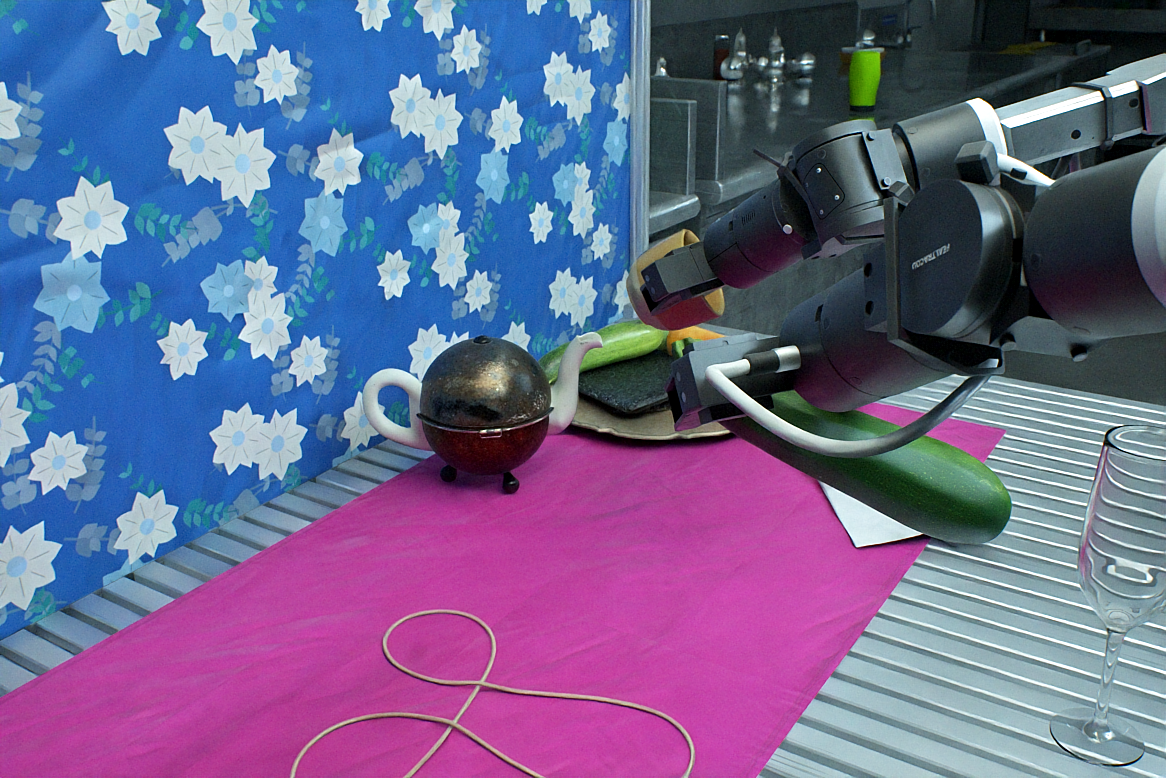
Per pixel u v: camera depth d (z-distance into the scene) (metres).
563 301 1.456
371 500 1.078
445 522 1.035
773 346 0.530
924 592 0.915
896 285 0.422
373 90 1.095
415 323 1.215
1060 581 0.930
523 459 1.070
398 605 0.906
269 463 1.073
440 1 1.151
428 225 1.202
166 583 0.944
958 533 0.595
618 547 0.987
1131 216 0.334
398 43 1.111
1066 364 3.668
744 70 3.226
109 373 0.906
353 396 1.154
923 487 0.589
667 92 1.947
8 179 0.805
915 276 0.420
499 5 1.232
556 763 0.729
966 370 0.452
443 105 1.185
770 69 3.183
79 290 0.870
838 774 0.717
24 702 0.796
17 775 0.726
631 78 1.487
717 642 0.852
